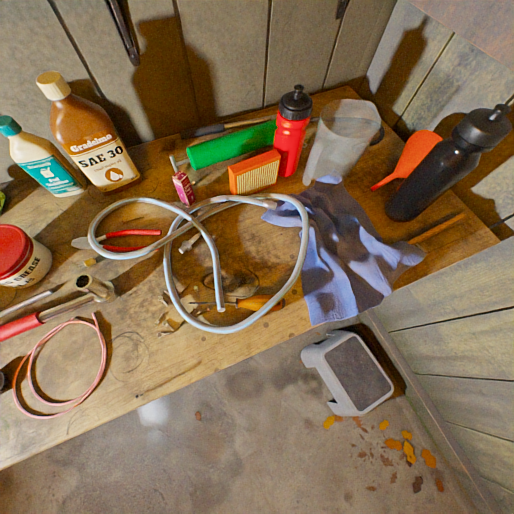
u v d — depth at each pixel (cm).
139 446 109.5
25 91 45.6
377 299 45.4
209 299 45.8
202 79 56.0
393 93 66.6
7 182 58.0
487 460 82.4
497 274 58.7
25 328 41.9
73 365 41.2
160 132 63.1
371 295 45.7
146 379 40.2
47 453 108.7
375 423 112.6
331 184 54.1
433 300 79.3
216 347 42.2
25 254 42.4
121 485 103.9
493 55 43.2
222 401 116.6
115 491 103.1
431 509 100.1
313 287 46.4
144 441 110.3
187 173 58.8
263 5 48.5
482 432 80.6
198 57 51.9
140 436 111.1
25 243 42.6
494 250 57.4
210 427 112.3
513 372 63.6
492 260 58.6
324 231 50.6
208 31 48.7
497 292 60.2
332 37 59.4
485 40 43.4
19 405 38.5
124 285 47.0
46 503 101.6
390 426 112.0
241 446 109.3
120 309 45.1
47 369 40.9
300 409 115.1
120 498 102.1
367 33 62.0
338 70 67.9
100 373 40.3
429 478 104.2
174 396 117.6
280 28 53.3
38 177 49.6
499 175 51.4
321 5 52.5
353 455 107.7
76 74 46.4
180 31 47.3
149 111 57.5
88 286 38.7
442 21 48.1
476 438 83.4
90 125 41.9
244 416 114.0
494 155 51.0
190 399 117.1
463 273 66.6
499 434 74.3
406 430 110.9
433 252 49.6
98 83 49.3
